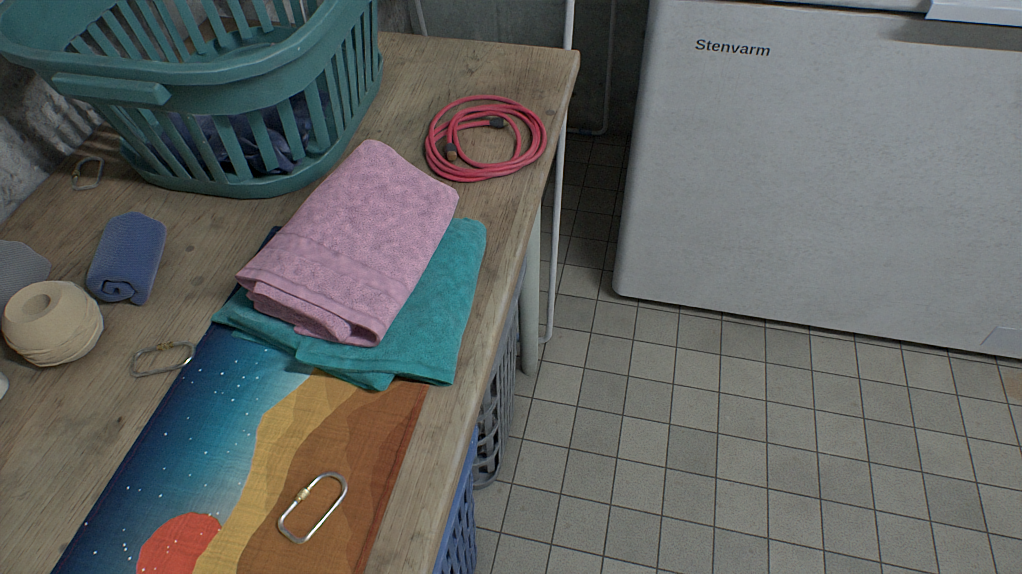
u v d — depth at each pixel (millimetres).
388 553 505
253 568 500
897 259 1303
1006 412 1403
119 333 648
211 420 581
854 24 980
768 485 1319
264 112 800
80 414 592
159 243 683
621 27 1774
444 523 535
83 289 624
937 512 1274
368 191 642
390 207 642
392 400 587
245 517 525
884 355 1503
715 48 1058
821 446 1368
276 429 573
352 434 567
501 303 657
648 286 1536
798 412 1419
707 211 1322
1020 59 964
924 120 1069
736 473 1337
